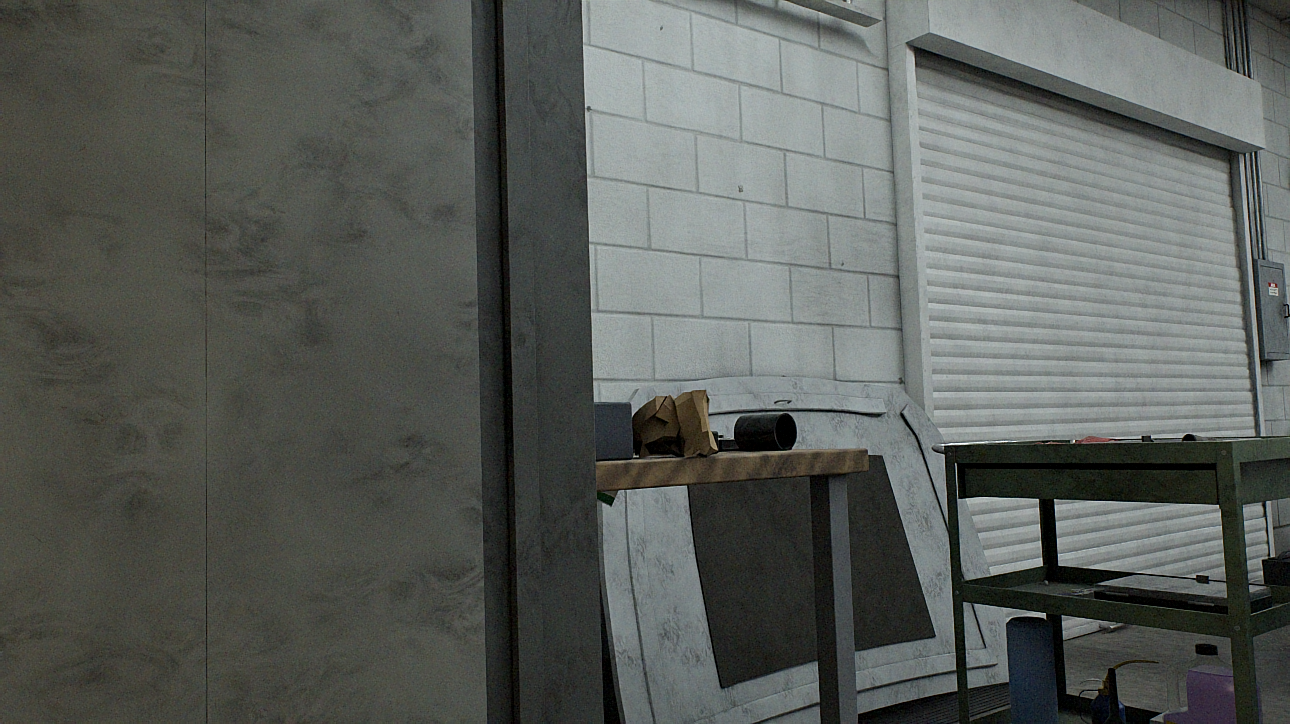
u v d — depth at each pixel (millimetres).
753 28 3391
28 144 661
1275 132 6033
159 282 706
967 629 3391
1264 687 3282
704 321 3155
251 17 761
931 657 3258
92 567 666
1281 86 6145
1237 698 1933
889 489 3430
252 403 740
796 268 3426
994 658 3389
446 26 869
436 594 821
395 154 828
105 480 674
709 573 2855
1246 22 5808
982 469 2424
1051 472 2277
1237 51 5701
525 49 958
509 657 911
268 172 760
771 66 3429
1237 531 1937
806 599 3042
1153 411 4740
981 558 3546
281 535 745
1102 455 2162
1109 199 4699
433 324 838
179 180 719
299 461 758
